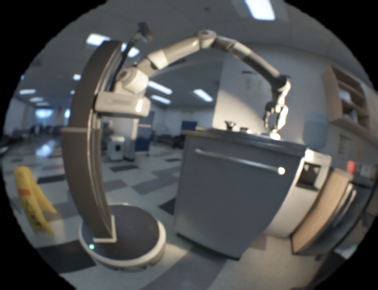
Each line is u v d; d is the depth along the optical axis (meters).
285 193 0.355
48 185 0.639
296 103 0.846
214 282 0.318
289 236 0.693
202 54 1.314
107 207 0.491
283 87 0.311
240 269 0.422
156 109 6.203
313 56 0.462
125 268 0.269
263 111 1.061
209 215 0.540
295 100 0.845
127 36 0.778
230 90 1.213
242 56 0.304
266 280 0.243
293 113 0.888
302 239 0.479
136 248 0.387
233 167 0.464
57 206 0.494
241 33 0.726
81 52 0.683
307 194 0.612
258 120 1.104
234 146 0.455
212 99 4.473
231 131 0.447
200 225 0.575
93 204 0.315
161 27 0.715
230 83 1.197
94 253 0.228
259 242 0.703
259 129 1.111
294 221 0.650
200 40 0.278
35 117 2.531
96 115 0.310
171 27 0.737
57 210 0.452
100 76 0.233
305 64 0.611
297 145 0.318
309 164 0.690
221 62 1.248
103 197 0.447
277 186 0.373
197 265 0.482
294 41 0.445
